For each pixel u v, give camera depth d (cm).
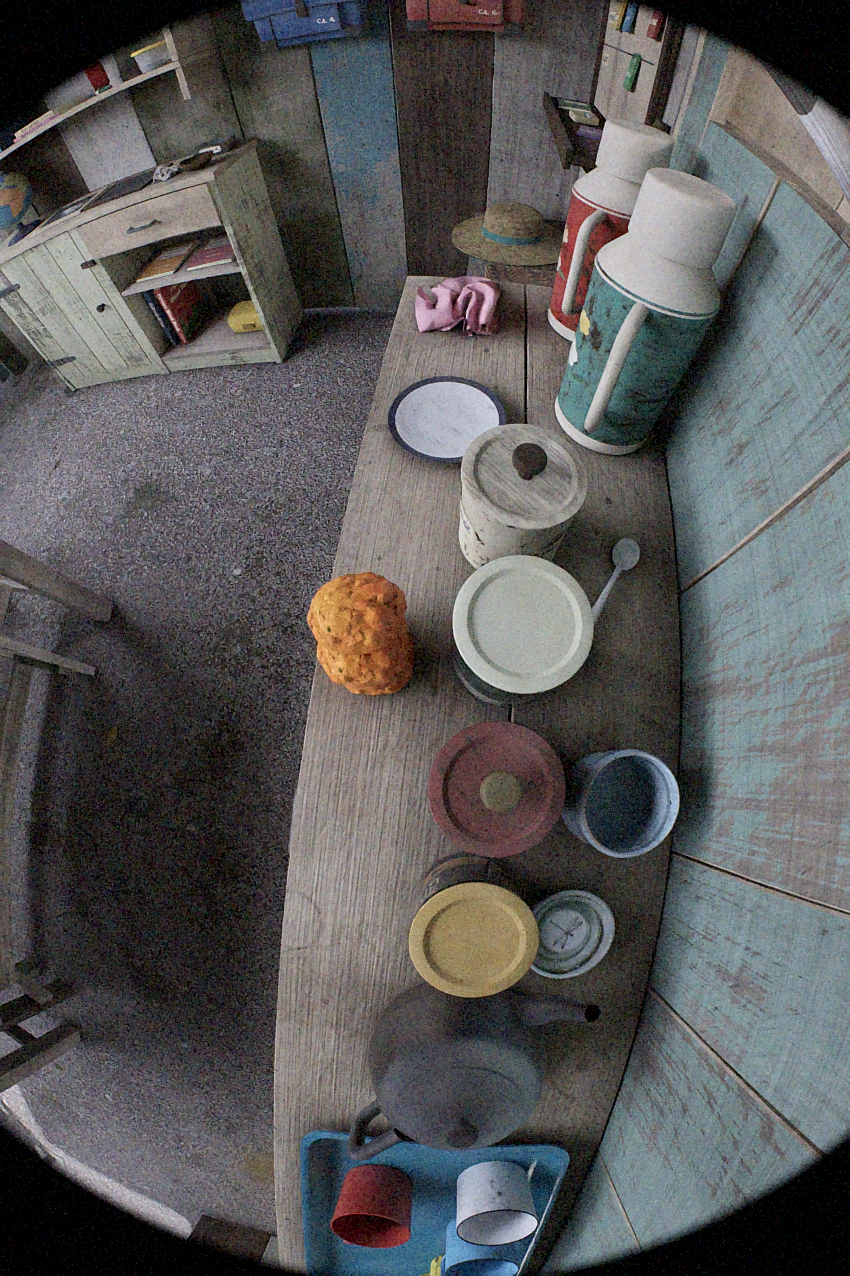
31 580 92.1
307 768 43.8
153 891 104.5
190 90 53.3
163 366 152.6
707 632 41.1
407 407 54.0
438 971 27.9
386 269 139.1
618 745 43.6
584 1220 22.0
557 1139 30.3
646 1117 25.4
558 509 36.9
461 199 108.0
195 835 109.4
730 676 36.0
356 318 160.0
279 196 107.0
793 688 27.0
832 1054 12.0
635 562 47.9
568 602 34.5
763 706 30.5
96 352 139.4
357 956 38.4
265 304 129.5
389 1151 30.3
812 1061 13.1
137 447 146.4
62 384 163.3
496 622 34.2
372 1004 36.8
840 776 20.6
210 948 100.2
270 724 117.7
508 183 100.0
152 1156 71.8
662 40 23.8
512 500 37.4
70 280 101.5
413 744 44.3
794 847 23.2
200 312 149.5
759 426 31.8
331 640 34.7
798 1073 13.5
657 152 28.6
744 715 33.0
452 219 116.1
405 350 58.8
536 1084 25.4
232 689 120.5
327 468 138.9
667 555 49.1
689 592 45.8
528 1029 30.4
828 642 23.6
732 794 32.5
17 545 137.9
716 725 37.2
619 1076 32.8
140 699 120.1
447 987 27.4
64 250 88.6
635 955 37.3
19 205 70.5
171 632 125.5
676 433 49.7
